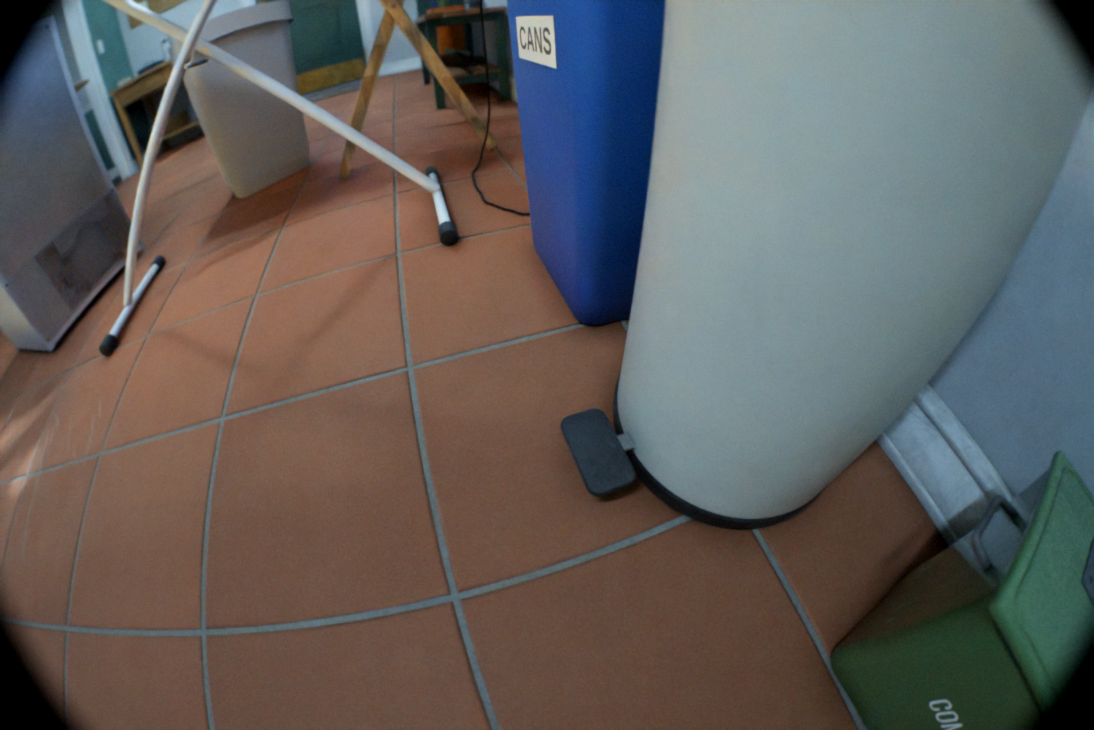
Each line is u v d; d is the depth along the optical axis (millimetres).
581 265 498
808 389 214
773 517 349
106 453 402
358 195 938
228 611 290
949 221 117
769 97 139
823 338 188
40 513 297
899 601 242
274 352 552
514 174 973
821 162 138
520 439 453
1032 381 216
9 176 335
